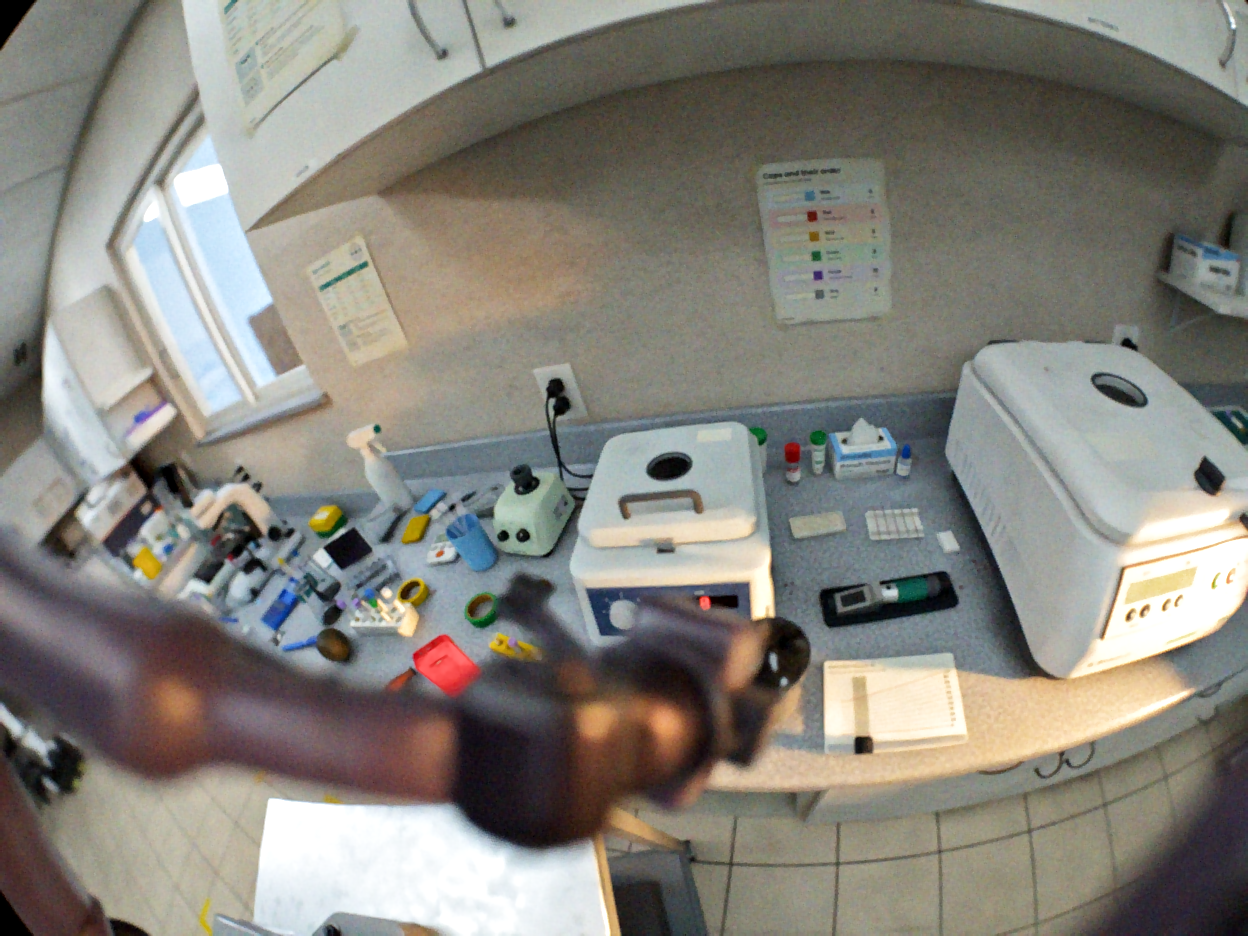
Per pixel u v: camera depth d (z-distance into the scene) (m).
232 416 1.227
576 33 0.259
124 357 0.988
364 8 0.227
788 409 0.803
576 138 0.572
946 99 0.411
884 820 0.863
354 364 0.927
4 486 1.068
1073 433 0.328
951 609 0.494
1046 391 0.391
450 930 0.271
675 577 0.496
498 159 0.605
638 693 0.126
